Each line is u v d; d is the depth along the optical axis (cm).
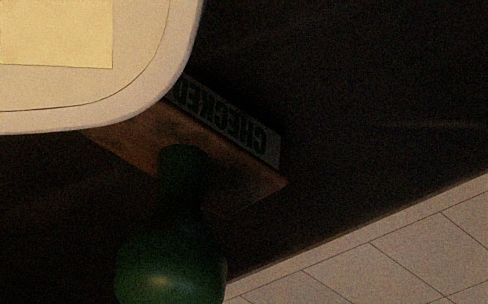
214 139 37.2
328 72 37.8
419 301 47.8
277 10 35.7
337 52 37.0
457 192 41.9
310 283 47.3
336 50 36.9
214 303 35.0
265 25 36.3
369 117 39.3
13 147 41.9
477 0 34.8
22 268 48.3
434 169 41.3
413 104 38.7
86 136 37.5
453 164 41.0
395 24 35.8
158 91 28.7
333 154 41.0
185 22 28.1
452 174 41.4
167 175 37.0
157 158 37.9
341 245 45.0
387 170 41.5
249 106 39.2
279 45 36.9
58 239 46.4
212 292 34.7
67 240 46.4
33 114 29.1
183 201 36.3
